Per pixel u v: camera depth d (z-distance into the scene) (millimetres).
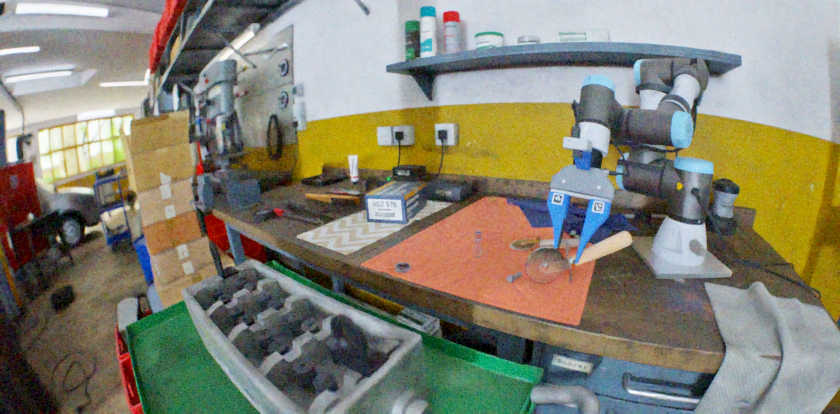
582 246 447
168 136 913
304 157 1778
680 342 302
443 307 485
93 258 2260
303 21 1491
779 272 385
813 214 501
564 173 476
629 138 482
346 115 1483
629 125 462
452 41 969
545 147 1017
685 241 471
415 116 1265
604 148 440
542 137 1013
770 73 506
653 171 524
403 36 1181
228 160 1664
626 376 368
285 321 363
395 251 647
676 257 483
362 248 667
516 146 1073
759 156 608
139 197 827
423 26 990
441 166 1191
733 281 404
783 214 585
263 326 331
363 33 1286
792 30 391
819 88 388
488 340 1033
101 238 3012
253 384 233
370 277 565
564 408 457
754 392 228
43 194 1796
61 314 1079
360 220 861
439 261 595
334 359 310
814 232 505
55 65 1444
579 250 449
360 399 230
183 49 1708
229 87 1534
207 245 1136
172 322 454
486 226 781
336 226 814
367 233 757
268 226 831
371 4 1215
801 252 549
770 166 589
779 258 437
